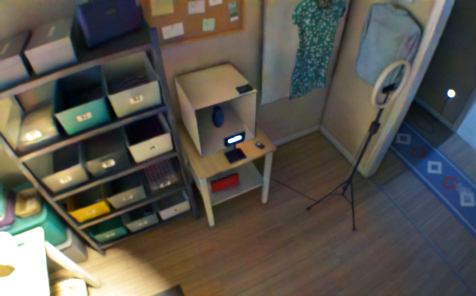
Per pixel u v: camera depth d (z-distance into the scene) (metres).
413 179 2.595
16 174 1.603
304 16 1.692
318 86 2.266
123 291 1.829
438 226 2.214
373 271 1.966
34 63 0.940
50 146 1.184
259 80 2.171
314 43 1.896
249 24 1.774
